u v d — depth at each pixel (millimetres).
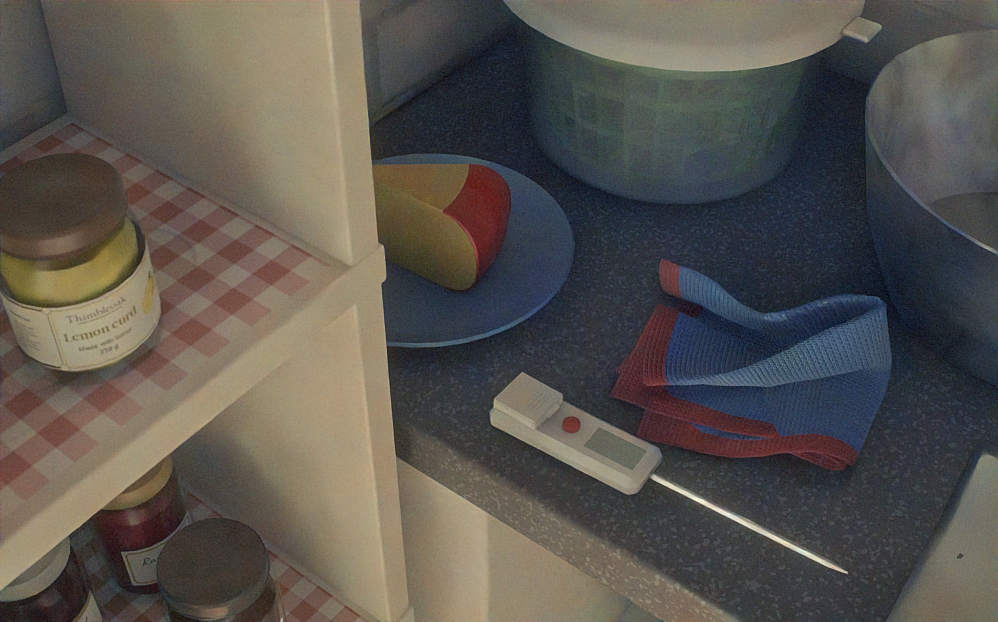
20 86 635
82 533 819
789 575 604
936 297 671
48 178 484
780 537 611
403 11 881
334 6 477
